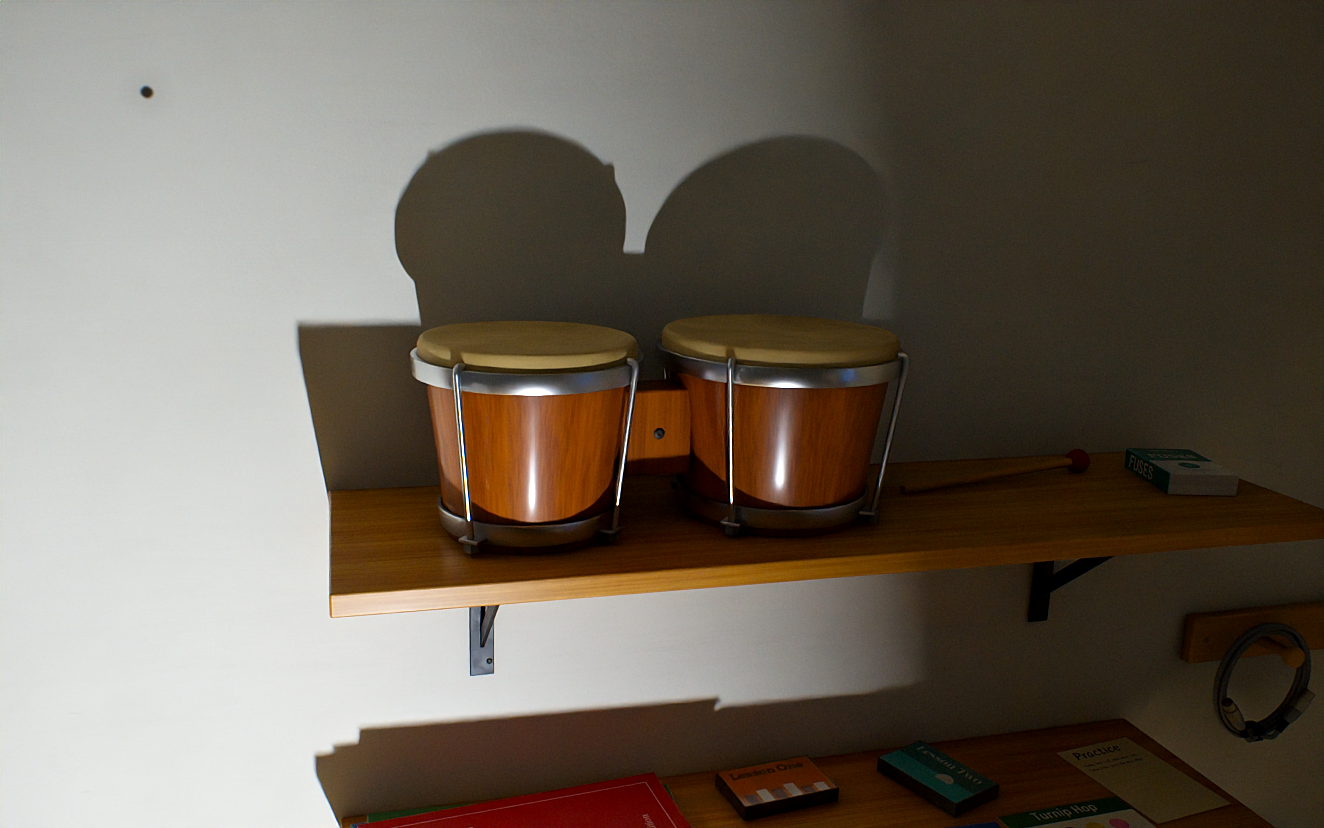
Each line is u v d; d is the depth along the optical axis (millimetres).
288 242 980
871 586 1226
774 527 940
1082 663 1333
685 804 1153
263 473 1018
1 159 905
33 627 993
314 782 1098
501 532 875
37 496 969
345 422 1028
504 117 1007
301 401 1013
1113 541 978
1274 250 1276
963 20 1108
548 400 846
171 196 946
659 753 1199
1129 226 1215
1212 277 1260
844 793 1183
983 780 1186
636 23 1021
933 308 1171
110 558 998
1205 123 1212
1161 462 1144
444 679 1112
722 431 931
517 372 830
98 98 915
